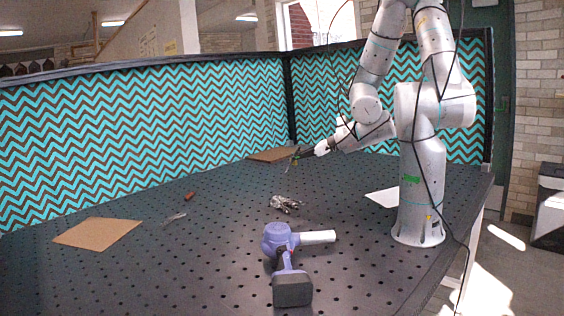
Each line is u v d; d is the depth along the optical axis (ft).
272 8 12.585
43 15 10.447
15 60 14.362
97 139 4.169
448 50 2.232
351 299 1.948
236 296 2.107
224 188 4.493
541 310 4.230
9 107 3.181
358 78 3.290
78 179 4.037
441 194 2.379
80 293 2.120
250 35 24.482
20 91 3.279
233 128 5.895
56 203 3.798
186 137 5.292
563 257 5.397
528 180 6.756
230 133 5.861
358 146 3.278
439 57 2.247
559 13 5.341
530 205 6.808
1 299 1.979
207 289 2.206
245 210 3.639
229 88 5.724
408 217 2.484
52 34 13.598
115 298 2.088
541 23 5.637
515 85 6.515
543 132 6.213
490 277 5.442
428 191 2.308
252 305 1.998
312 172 4.829
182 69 5.036
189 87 5.165
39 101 3.468
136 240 3.075
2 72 13.893
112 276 2.391
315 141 6.640
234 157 5.995
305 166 5.192
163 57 4.565
